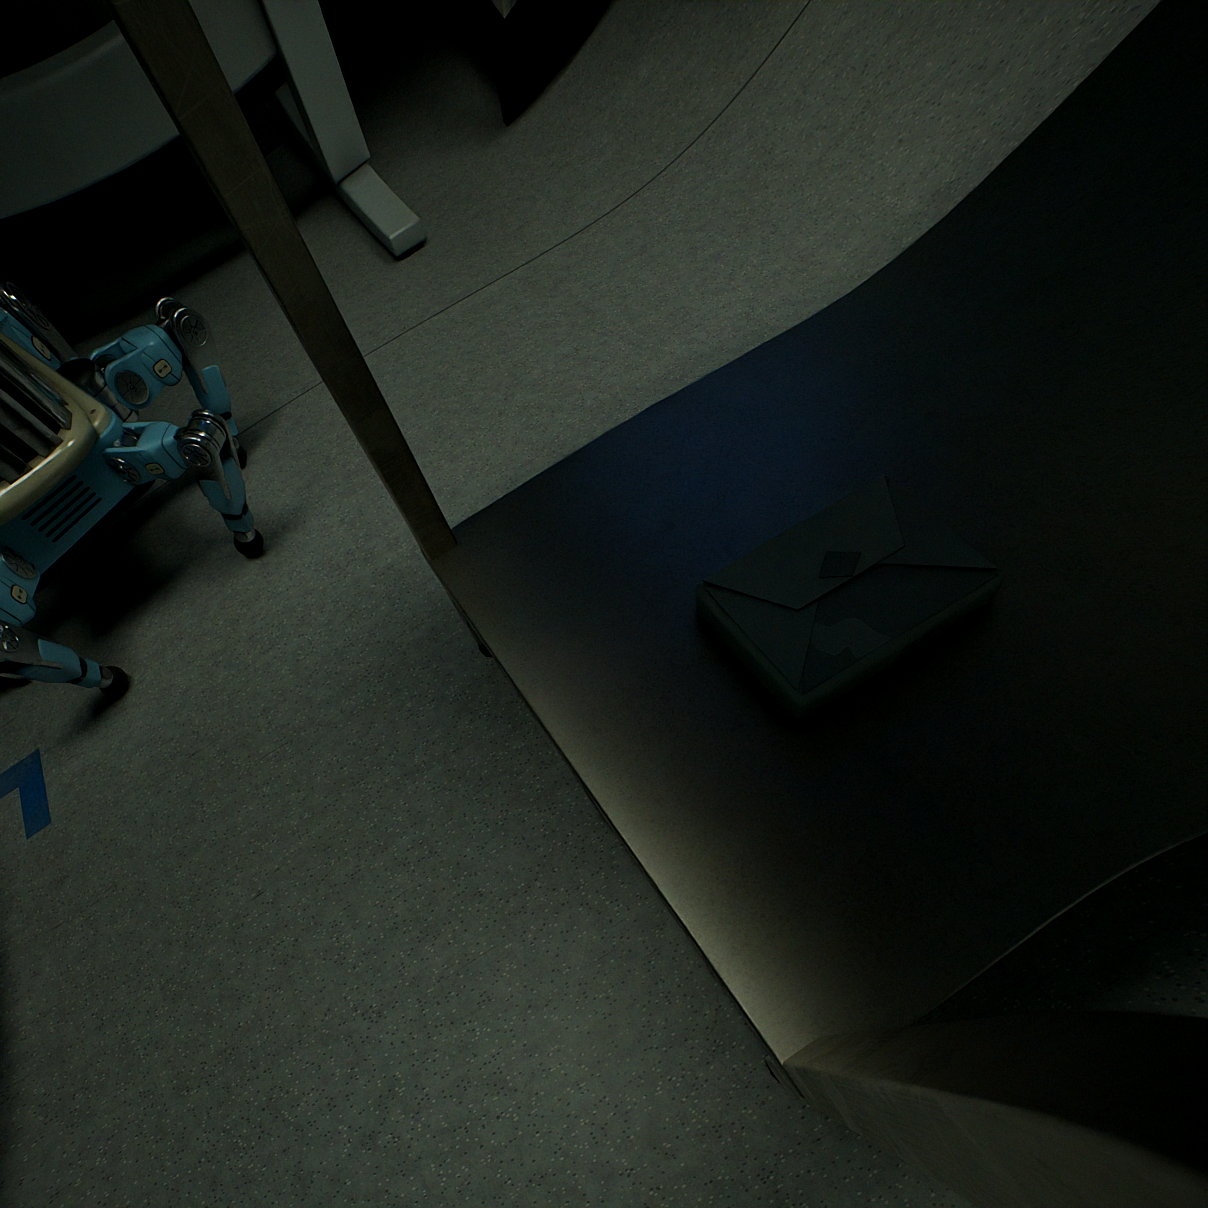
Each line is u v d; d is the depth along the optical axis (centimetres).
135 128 131.1
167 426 84.5
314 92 134.9
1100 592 51.8
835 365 68.2
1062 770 47.2
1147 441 56.2
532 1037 67.9
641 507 66.1
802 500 62.0
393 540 100.7
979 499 57.8
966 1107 12.0
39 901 89.9
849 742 51.9
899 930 45.9
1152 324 60.5
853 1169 56.9
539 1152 63.5
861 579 52.8
